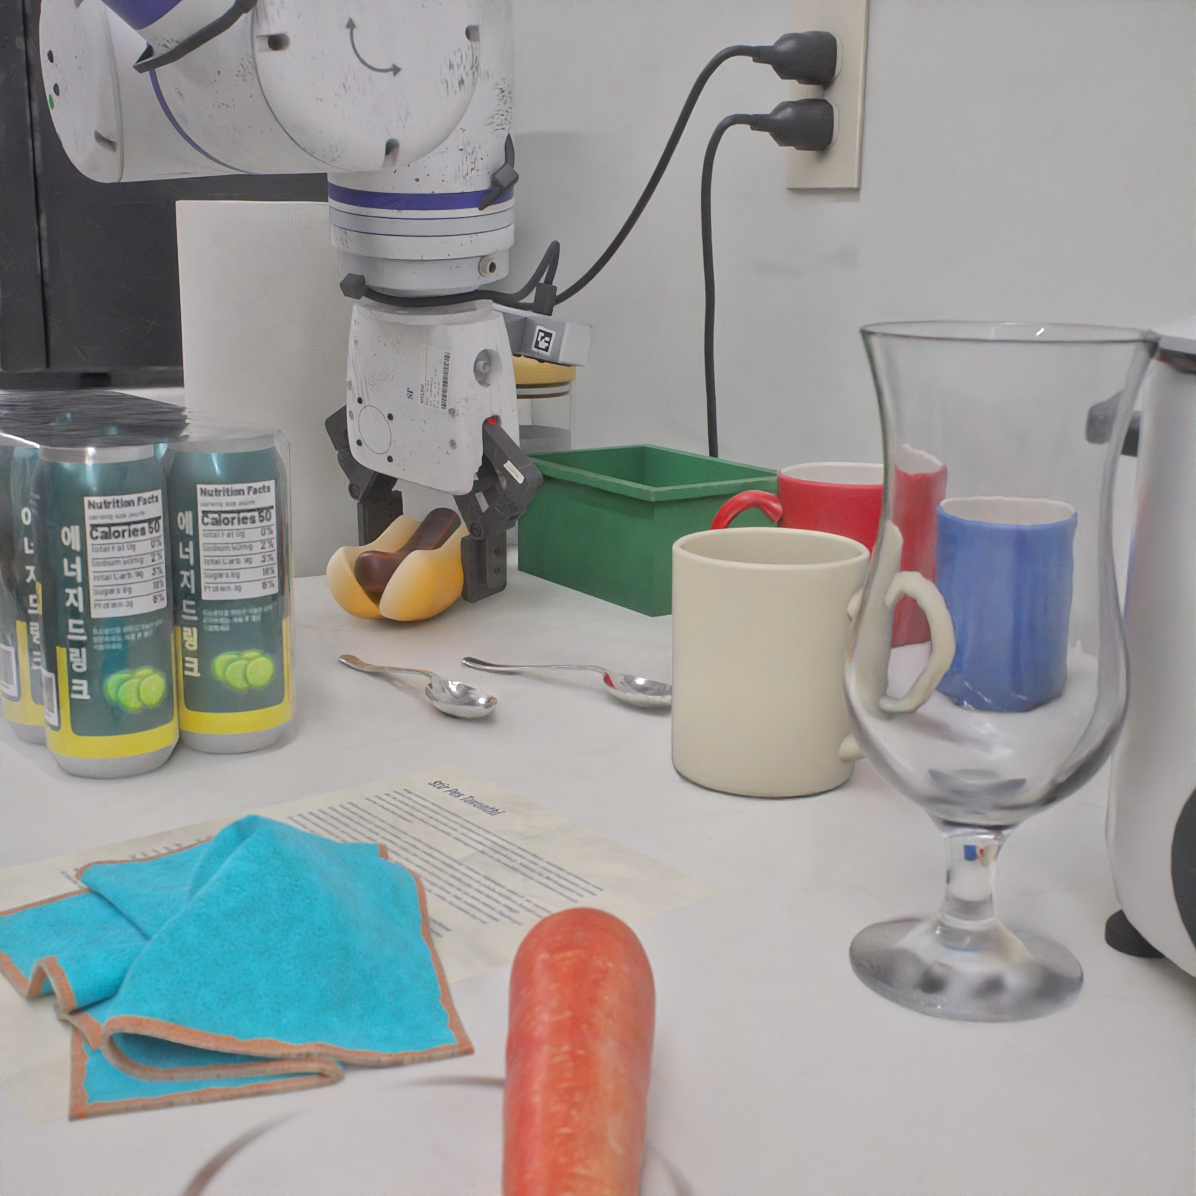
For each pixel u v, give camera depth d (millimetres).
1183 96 790
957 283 934
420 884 513
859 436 1022
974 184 914
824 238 1031
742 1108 425
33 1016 468
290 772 674
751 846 601
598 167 1254
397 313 879
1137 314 827
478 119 837
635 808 638
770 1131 414
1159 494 474
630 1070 381
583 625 921
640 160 1203
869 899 556
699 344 1162
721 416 1148
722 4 1097
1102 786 670
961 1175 397
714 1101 428
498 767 683
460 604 967
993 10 889
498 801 643
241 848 457
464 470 902
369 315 888
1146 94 808
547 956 419
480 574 934
